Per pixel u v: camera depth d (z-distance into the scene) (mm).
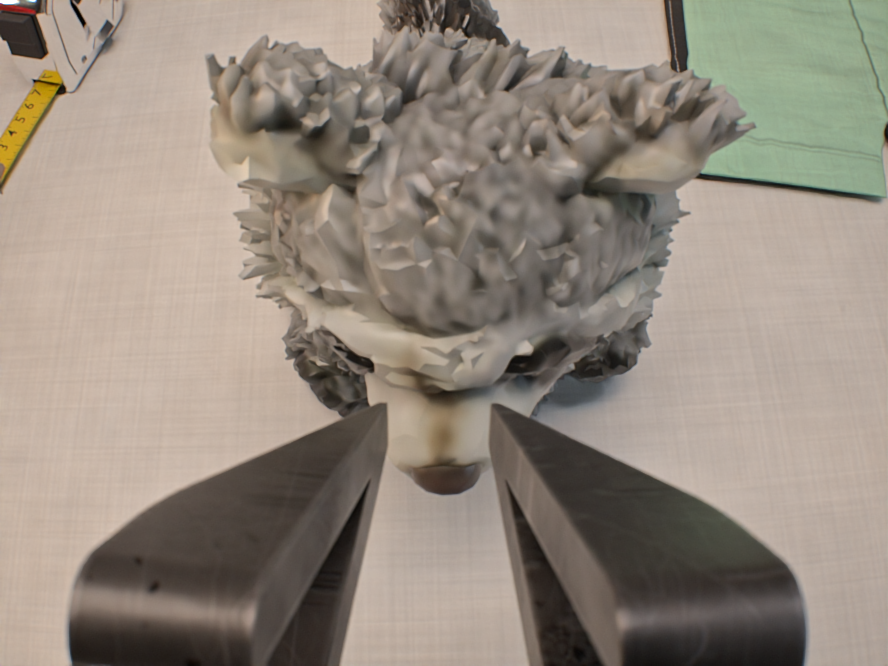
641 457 319
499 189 147
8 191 388
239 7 431
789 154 365
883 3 407
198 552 75
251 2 432
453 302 155
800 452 316
